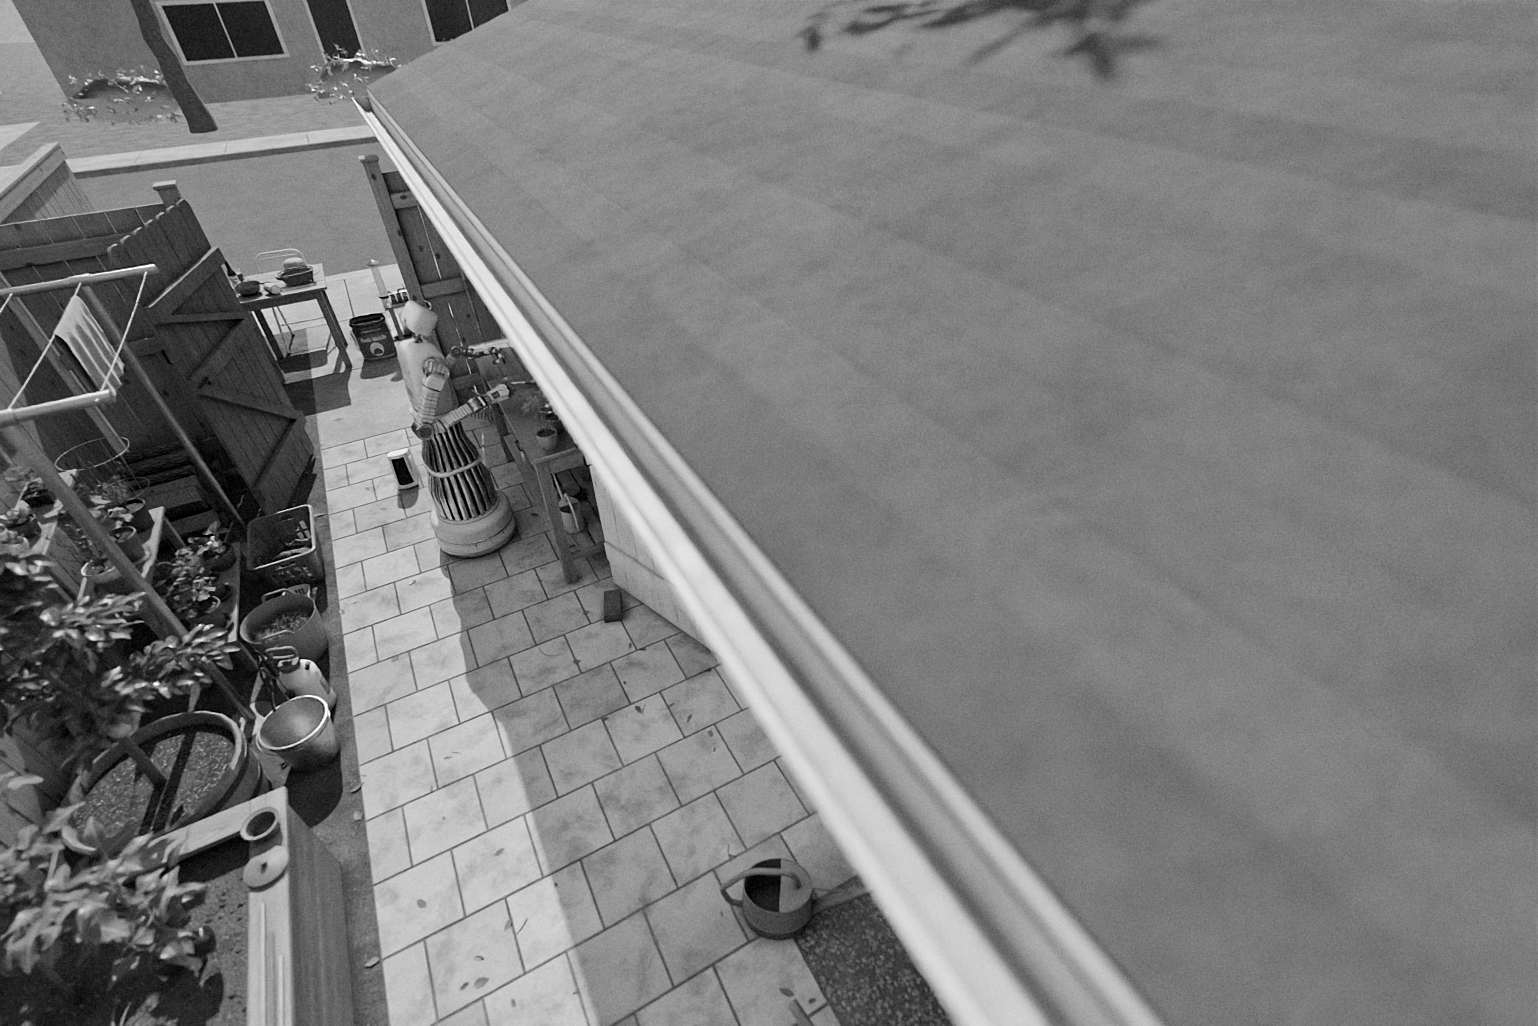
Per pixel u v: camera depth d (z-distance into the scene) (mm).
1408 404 752
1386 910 505
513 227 1957
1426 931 491
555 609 3859
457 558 4212
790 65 2101
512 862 2790
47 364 4027
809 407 1061
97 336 3171
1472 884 498
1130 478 802
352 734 3276
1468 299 812
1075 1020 596
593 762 3124
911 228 1298
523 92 2953
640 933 2575
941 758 672
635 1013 2384
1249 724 606
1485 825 514
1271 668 627
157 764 2760
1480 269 837
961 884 702
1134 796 598
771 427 1055
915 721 702
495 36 4064
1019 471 861
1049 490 829
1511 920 480
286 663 3174
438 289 4930
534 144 2415
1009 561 783
